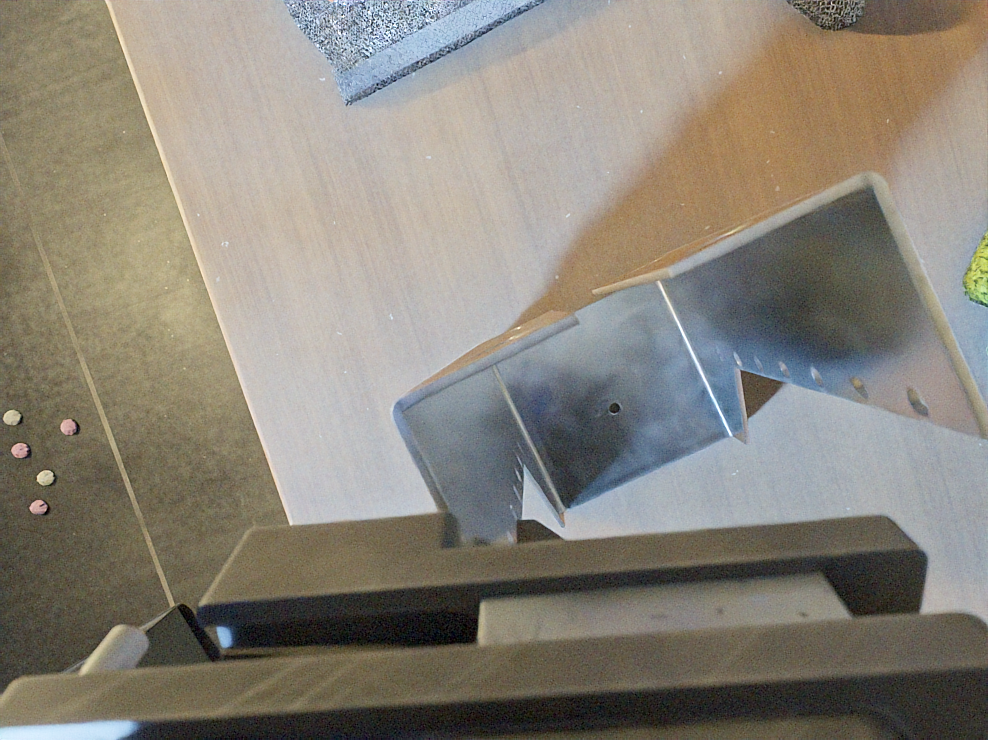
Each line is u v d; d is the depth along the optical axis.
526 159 0.276
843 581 0.076
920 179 0.266
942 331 0.098
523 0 0.265
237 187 0.286
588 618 0.073
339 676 0.066
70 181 1.194
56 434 1.244
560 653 0.065
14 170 1.199
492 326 0.284
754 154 0.269
